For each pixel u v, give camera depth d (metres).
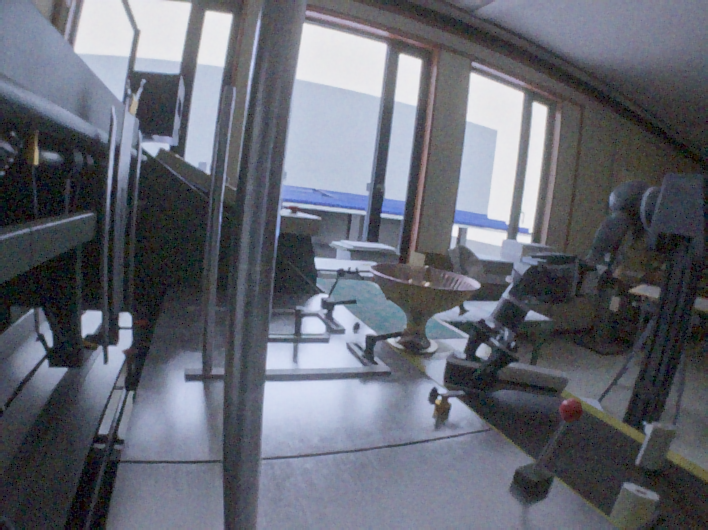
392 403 0.473
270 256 0.115
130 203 0.619
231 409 0.121
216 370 0.487
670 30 2.176
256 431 0.125
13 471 0.385
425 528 0.267
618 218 0.736
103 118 0.499
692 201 0.569
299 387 0.488
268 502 0.280
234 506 0.127
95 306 0.829
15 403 0.567
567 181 3.613
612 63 3.018
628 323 3.997
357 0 2.587
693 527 0.295
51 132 0.275
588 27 2.564
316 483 0.311
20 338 0.789
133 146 0.758
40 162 0.391
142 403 0.389
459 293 0.754
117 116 0.580
